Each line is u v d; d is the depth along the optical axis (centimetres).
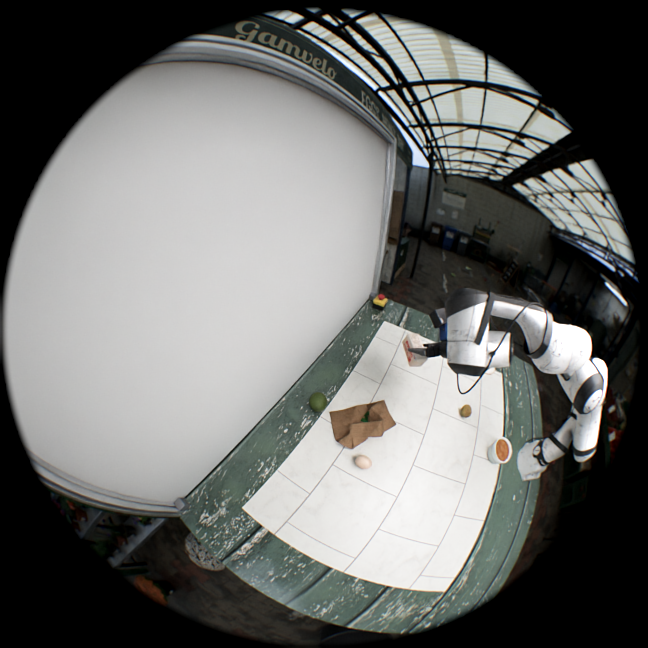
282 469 45.2
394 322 96.6
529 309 20.1
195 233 20.9
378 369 74.0
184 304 24.1
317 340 72.7
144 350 19.6
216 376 35.2
